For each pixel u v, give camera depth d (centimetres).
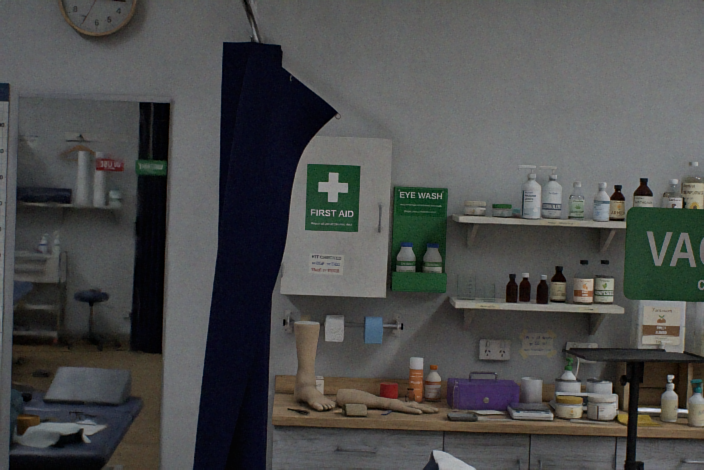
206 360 536.7
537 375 657.6
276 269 529.8
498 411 623.0
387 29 649.3
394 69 650.1
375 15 648.9
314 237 631.7
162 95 647.7
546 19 651.1
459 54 650.7
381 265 633.0
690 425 607.0
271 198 532.0
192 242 650.8
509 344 653.4
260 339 542.0
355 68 649.6
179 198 649.8
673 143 655.0
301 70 649.0
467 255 654.4
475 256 654.6
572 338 657.3
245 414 542.3
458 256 654.4
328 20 648.4
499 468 600.8
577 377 658.1
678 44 653.2
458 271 654.6
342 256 632.3
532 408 612.3
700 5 652.8
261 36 611.3
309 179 630.6
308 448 598.2
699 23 653.1
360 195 631.5
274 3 647.5
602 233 650.0
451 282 654.7
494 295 633.1
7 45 644.9
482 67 651.2
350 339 654.5
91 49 646.0
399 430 599.0
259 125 531.3
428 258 645.1
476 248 654.4
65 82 646.3
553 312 656.6
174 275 651.1
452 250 654.2
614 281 656.8
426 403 640.4
